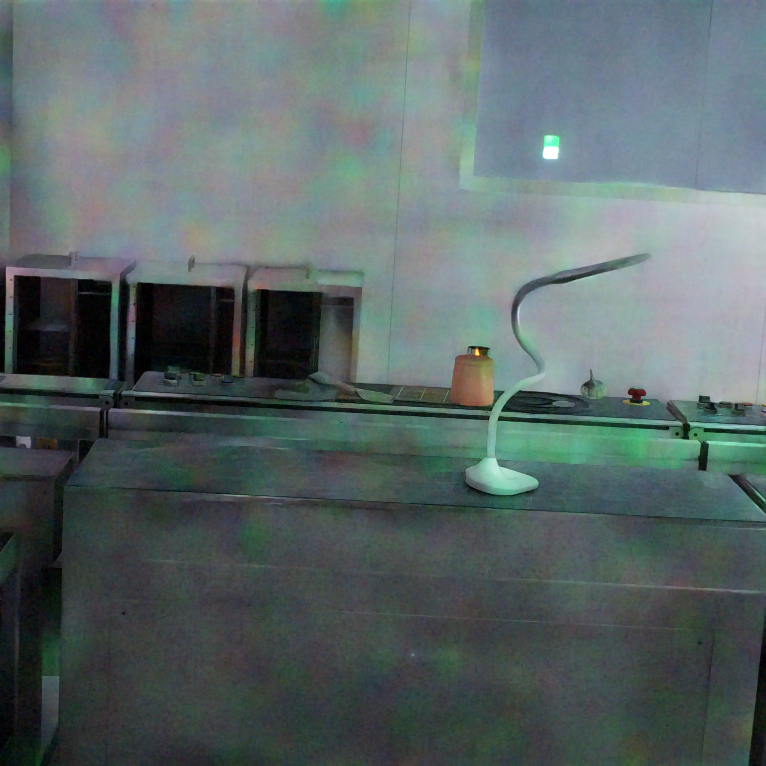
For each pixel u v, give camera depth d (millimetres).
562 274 2808
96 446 2940
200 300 5124
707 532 2693
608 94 6854
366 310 5138
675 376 5192
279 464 2888
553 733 2753
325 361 5165
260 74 5001
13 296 4750
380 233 5095
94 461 2830
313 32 4981
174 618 2706
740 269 5134
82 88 5000
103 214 5070
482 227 5097
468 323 5151
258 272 4948
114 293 4749
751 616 2721
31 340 4990
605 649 2728
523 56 6820
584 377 5188
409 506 2677
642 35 6813
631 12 6795
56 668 4390
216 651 2717
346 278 4931
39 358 4946
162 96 5008
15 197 5056
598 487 2861
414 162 5057
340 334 5151
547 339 5164
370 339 5155
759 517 2721
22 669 2926
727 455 3284
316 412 3441
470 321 5150
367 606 2707
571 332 5161
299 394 3493
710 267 5131
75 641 2710
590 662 2731
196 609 2703
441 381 5183
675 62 6835
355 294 4758
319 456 2967
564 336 5163
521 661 2729
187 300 5123
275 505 2673
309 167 5054
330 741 2749
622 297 5144
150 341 5063
